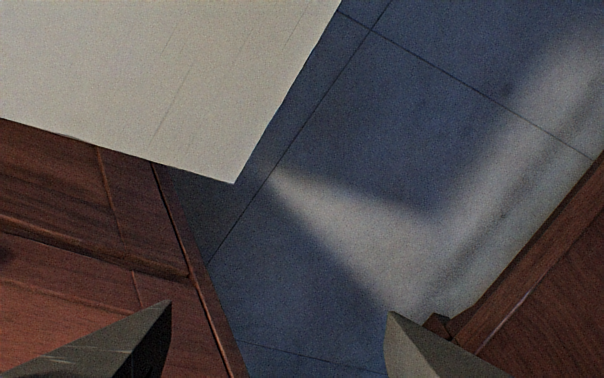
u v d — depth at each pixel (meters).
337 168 1.303
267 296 1.418
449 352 0.157
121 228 0.605
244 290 1.391
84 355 0.143
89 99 0.441
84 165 0.660
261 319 1.447
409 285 1.530
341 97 1.225
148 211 0.651
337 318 1.515
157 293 0.562
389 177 1.352
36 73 0.422
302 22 0.459
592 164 1.412
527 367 1.369
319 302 1.472
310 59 1.167
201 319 0.568
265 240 1.341
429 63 1.243
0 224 0.525
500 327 1.442
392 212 1.402
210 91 0.465
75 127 0.448
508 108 1.353
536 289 1.406
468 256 1.540
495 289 1.500
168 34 0.435
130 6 0.418
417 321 1.603
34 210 0.556
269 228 1.328
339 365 1.600
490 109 1.340
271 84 0.476
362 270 1.461
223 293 1.379
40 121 0.439
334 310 1.499
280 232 1.341
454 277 1.562
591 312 1.304
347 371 1.621
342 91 1.219
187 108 0.466
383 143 1.305
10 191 0.557
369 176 1.336
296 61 0.472
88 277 0.529
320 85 1.199
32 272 0.498
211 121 0.477
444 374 0.145
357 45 1.180
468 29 1.230
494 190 1.458
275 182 1.277
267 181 1.270
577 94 1.390
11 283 0.481
